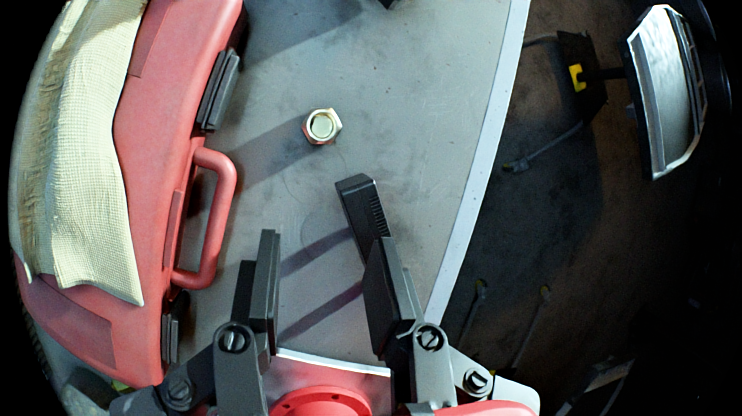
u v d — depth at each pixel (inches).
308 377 11.01
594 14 51.65
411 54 9.77
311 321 11.03
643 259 77.95
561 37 46.03
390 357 3.78
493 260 57.02
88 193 5.16
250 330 2.97
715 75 36.98
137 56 5.42
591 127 57.51
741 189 55.98
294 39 8.62
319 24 8.71
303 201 9.94
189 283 8.30
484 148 11.38
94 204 5.42
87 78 4.28
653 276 84.27
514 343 65.54
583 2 50.14
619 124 60.43
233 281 9.84
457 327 58.60
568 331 71.95
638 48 21.31
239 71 8.07
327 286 10.88
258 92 8.72
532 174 55.13
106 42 4.46
